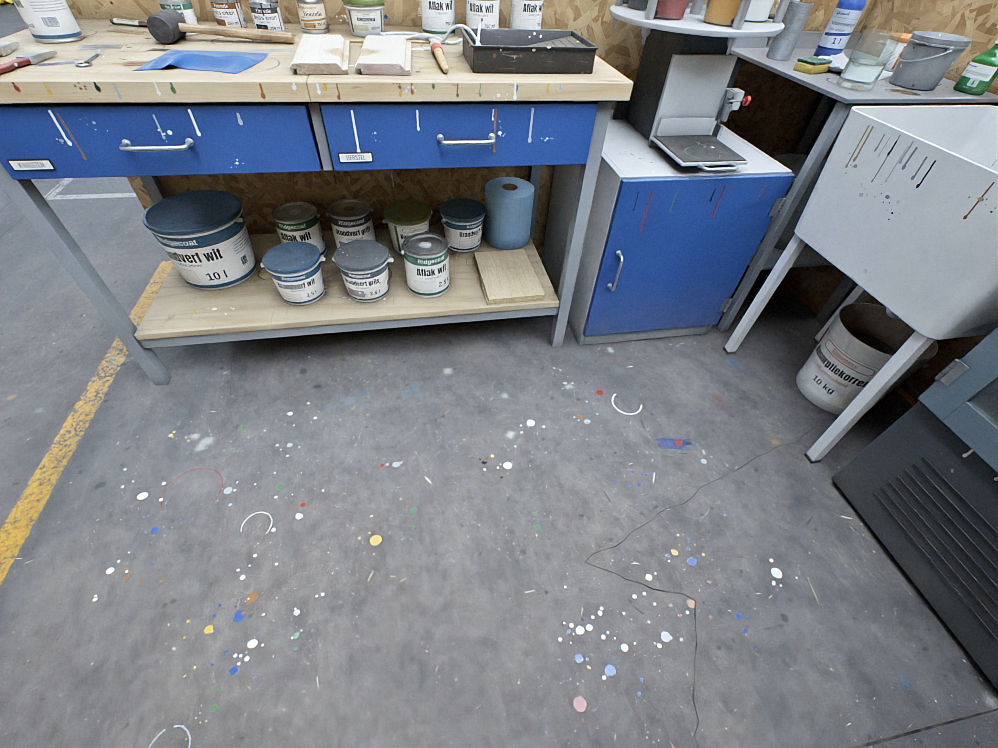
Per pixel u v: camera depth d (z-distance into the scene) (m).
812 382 1.558
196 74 0.944
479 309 1.524
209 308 1.454
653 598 1.106
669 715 0.945
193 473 1.285
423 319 1.518
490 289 1.556
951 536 1.042
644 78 1.462
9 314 1.715
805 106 1.846
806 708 0.964
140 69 0.947
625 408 1.528
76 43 1.077
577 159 1.185
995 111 1.217
